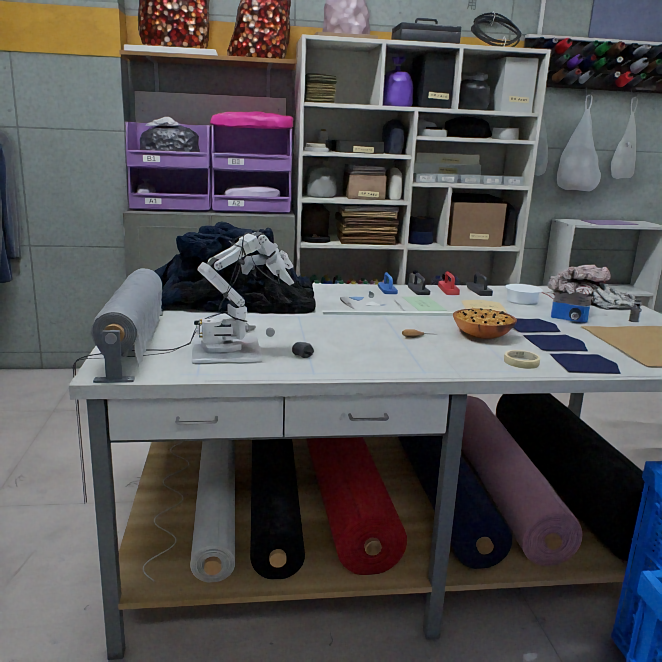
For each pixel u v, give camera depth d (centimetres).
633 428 319.4
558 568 184.8
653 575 124.2
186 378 149.3
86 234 344.1
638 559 171.0
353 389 151.7
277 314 203.6
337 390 151.3
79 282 351.4
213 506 187.3
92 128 328.4
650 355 178.5
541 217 394.3
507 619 189.3
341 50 348.2
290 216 326.8
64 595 191.4
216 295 202.0
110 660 169.0
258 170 328.3
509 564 185.7
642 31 366.9
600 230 401.8
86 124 327.5
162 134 318.9
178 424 147.9
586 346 184.8
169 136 319.5
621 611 194.5
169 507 206.3
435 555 172.1
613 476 192.5
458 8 351.5
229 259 158.7
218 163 320.0
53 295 351.8
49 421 300.9
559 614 192.2
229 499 194.5
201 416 151.3
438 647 177.9
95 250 347.3
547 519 181.5
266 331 181.2
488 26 356.4
